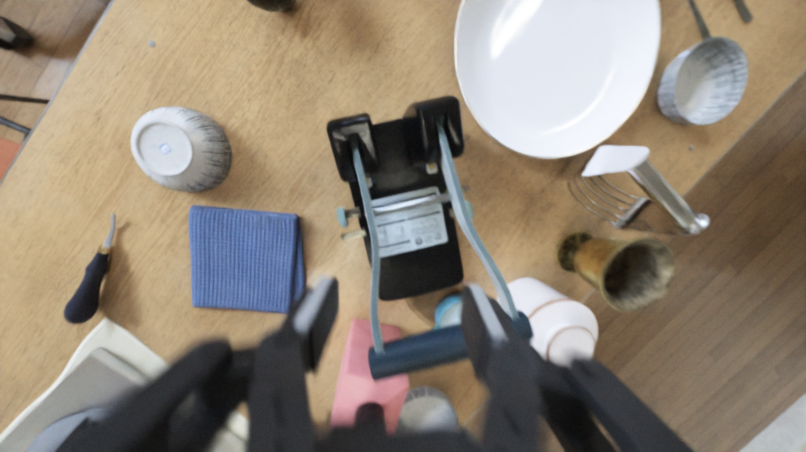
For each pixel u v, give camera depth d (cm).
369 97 36.0
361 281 41.4
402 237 37.1
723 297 138.5
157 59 32.8
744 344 146.7
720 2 37.7
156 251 37.6
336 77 35.1
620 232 44.0
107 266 36.8
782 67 40.6
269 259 38.4
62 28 88.5
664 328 139.1
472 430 141.2
